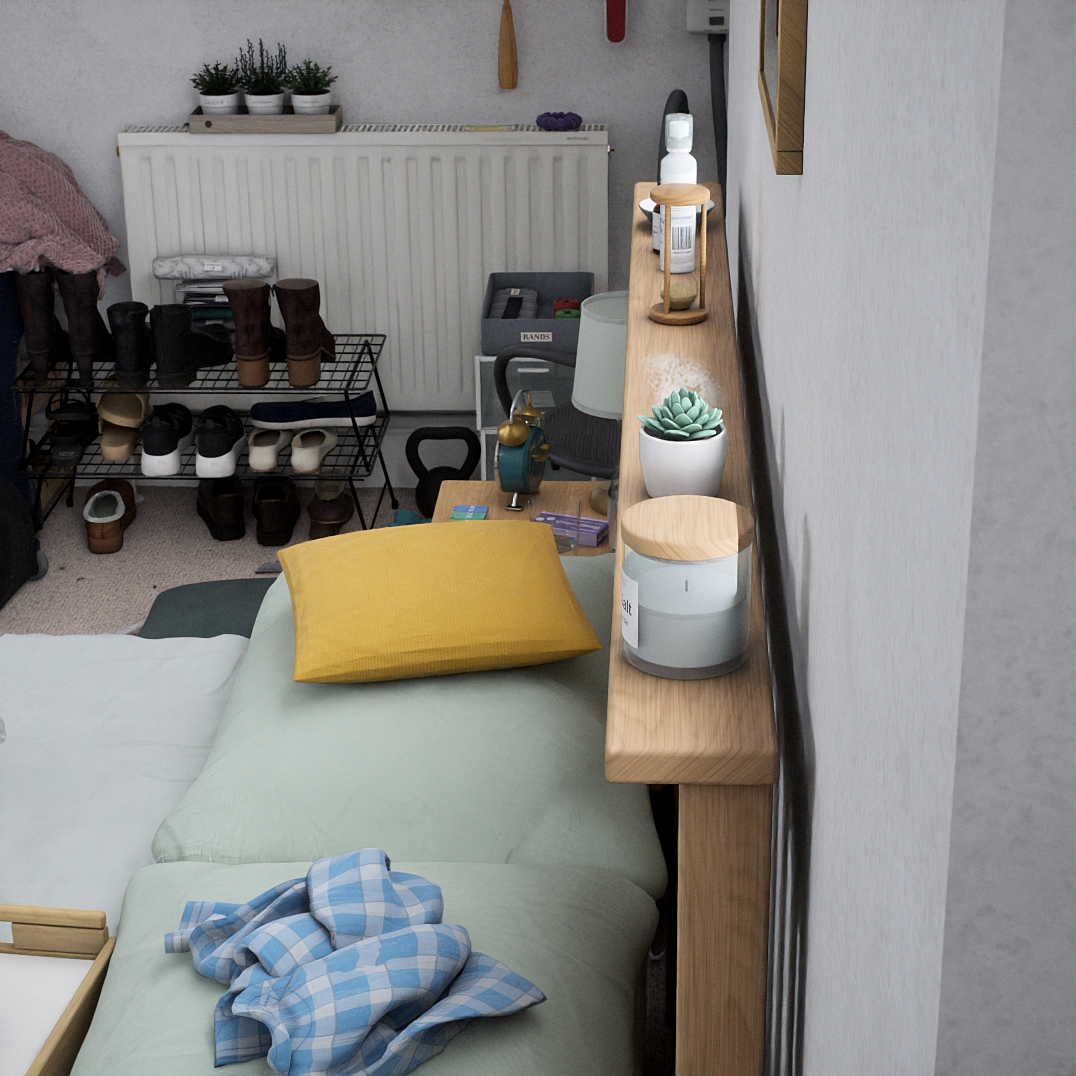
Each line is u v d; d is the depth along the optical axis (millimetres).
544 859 2176
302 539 4609
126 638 2826
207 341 4370
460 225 4556
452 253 4571
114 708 2658
